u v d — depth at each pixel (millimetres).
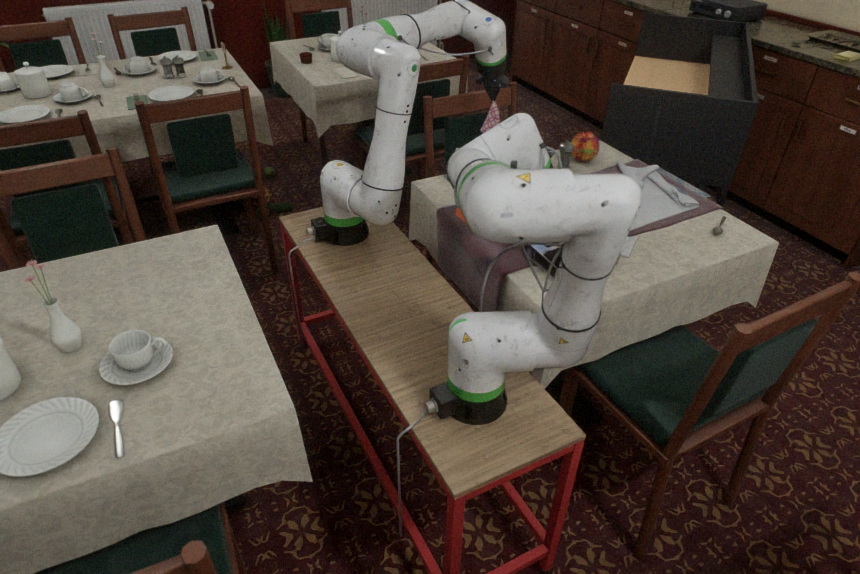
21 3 3960
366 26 1721
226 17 4551
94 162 1862
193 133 2342
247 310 1486
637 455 2066
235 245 3081
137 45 3330
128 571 1243
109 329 1425
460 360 1302
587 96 4283
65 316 1330
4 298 1514
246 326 1438
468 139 2420
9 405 1235
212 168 2469
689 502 1922
